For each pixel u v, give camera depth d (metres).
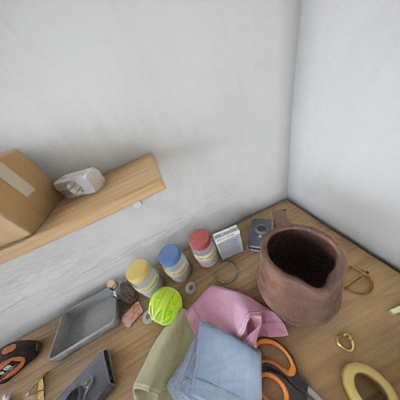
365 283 0.331
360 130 0.290
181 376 0.294
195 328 0.349
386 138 0.265
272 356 0.293
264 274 0.266
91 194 0.256
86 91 0.253
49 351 0.417
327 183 0.393
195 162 0.377
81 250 0.396
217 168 0.406
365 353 0.270
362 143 0.295
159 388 0.283
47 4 0.206
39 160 0.278
